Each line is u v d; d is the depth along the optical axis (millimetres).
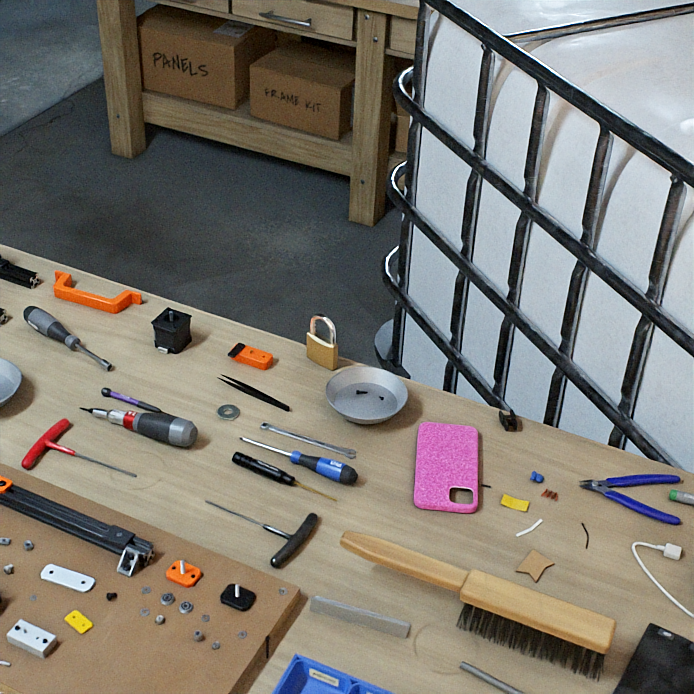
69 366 1566
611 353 1738
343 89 3509
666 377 1627
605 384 1772
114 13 3605
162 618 1190
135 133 3880
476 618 1220
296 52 3711
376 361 3026
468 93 1949
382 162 3486
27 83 4391
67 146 3979
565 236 1722
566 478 1410
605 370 1763
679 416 1622
